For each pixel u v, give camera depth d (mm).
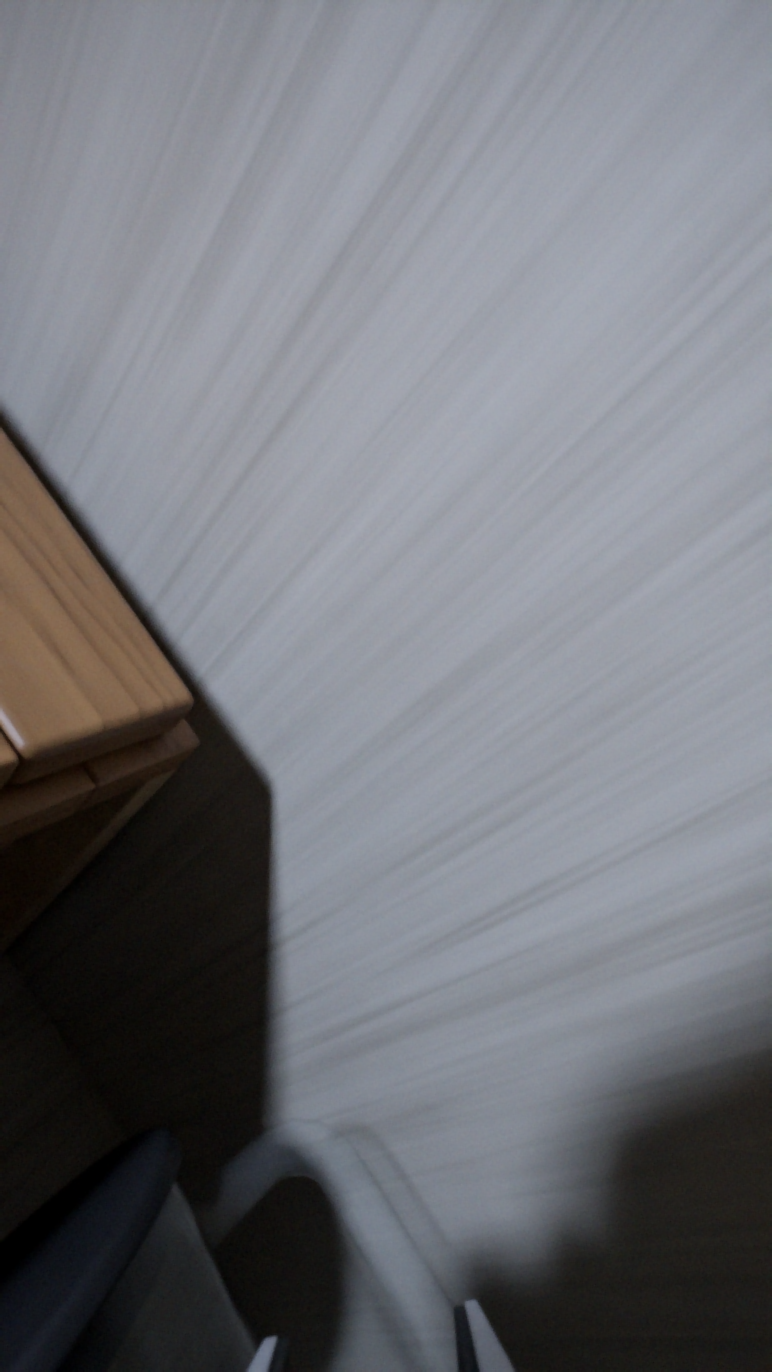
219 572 217
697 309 135
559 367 150
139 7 176
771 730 150
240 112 171
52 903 331
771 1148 178
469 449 166
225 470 204
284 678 216
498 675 179
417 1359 283
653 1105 192
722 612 148
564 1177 217
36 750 140
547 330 149
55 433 237
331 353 177
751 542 141
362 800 214
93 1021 344
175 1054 314
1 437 188
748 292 130
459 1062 225
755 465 137
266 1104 289
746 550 142
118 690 164
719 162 127
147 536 228
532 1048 208
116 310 208
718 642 150
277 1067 277
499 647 177
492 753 186
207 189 181
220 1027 290
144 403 213
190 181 183
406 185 156
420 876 211
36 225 214
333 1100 265
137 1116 349
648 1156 198
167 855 274
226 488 206
